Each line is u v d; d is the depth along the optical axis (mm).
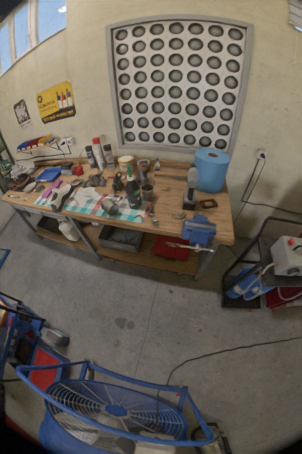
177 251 1427
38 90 768
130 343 1040
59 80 728
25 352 687
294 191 1108
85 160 1334
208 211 905
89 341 1010
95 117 1009
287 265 559
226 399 618
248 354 901
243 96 696
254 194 1277
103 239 1383
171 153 1175
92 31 428
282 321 1050
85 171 1250
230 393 656
